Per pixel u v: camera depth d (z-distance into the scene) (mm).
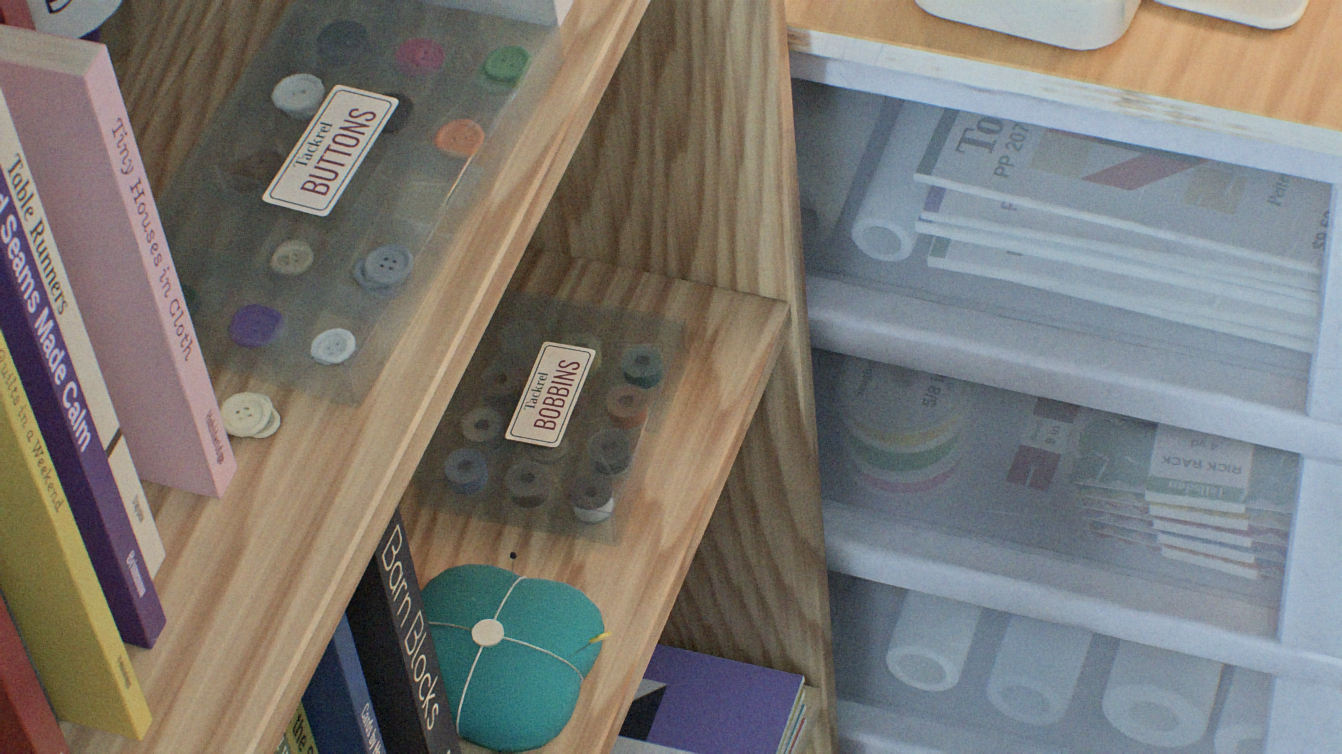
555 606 1354
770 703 1734
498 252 1087
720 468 1438
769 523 1651
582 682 1350
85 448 915
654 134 1437
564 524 1424
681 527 1417
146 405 998
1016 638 1890
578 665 1344
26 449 854
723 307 1499
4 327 871
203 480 1022
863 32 1411
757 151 1421
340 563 1007
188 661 987
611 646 1378
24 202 872
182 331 972
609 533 1418
